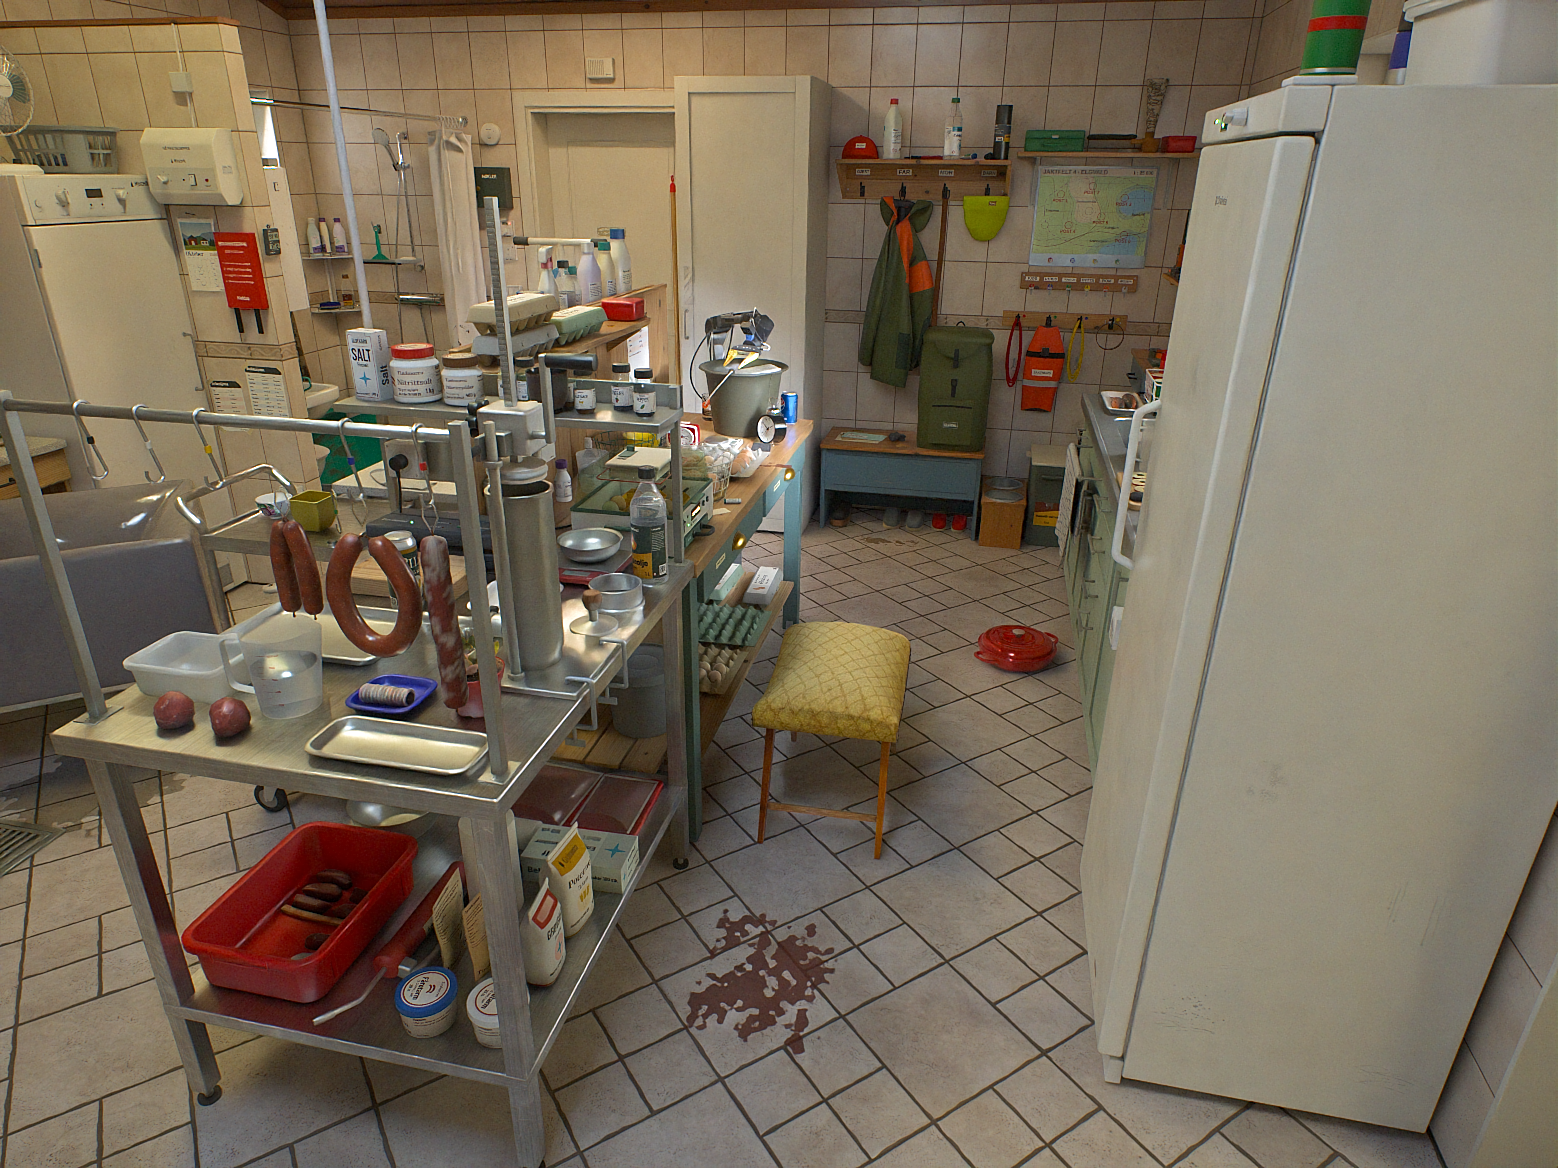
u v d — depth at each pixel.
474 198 5.085
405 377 2.152
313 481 4.181
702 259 4.594
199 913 2.459
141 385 3.735
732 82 4.262
